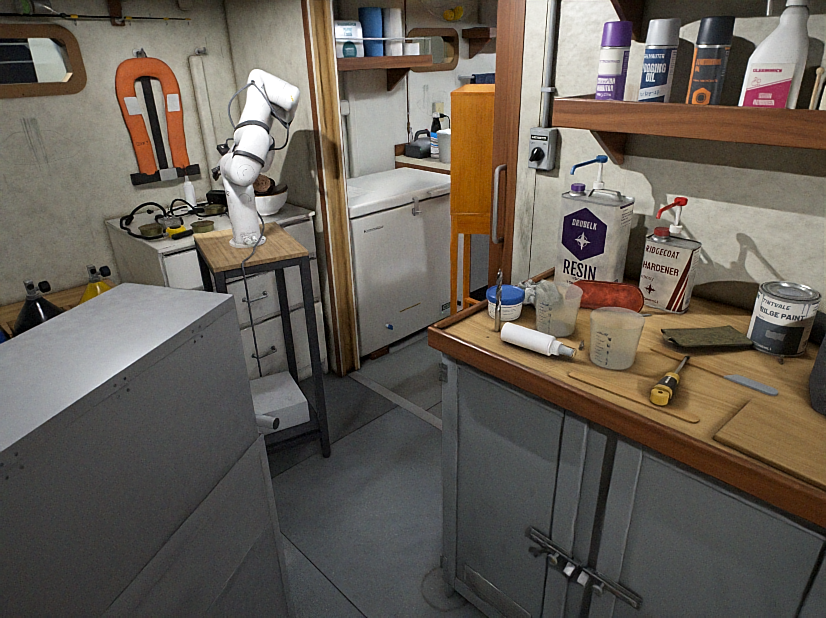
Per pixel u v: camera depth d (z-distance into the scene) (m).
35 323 2.051
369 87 3.236
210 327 1.025
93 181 2.377
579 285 1.354
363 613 1.660
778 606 0.921
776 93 1.061
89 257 2.452
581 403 1.016
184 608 1.040
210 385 1.044
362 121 3.271
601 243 1.378
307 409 2.245
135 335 0.935
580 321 1.306
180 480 0.990
